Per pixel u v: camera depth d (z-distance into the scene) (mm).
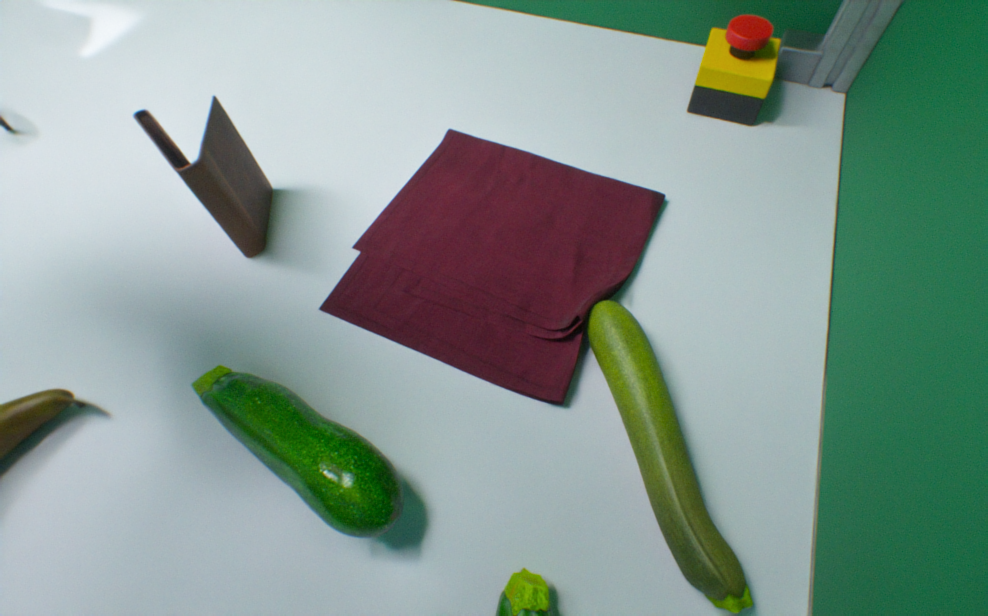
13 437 353
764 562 317
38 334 414
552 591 312
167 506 343
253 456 359
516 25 623
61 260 453
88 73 591
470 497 341
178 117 549
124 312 423
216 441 365
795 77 548
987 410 215
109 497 347
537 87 560
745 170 489
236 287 433
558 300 413
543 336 395
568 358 377
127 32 633
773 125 520
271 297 427
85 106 561
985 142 274
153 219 475
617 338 355
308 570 321
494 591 312
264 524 335
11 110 559
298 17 644
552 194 472
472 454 356
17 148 528
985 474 206
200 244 458
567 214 459
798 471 344
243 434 324
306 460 294
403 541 328
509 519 333
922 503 236
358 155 512
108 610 313
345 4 657
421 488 345
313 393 382
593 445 357
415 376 387
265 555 326
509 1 631
